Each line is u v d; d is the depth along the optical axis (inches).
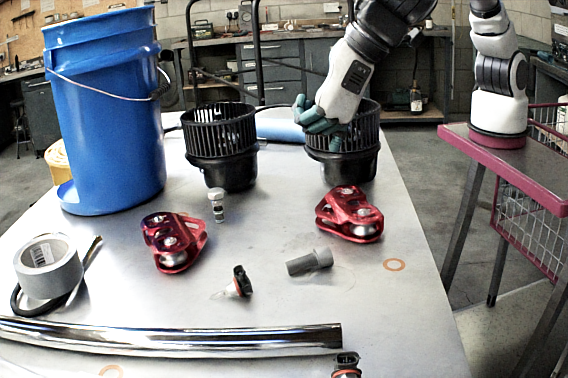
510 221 52.01
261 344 17.65
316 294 22.16
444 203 100.94
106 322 20.73
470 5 34.15
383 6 20.40
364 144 31.52
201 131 31.14
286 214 30.26
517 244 47.27
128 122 30.00
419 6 19.41
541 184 31.05
